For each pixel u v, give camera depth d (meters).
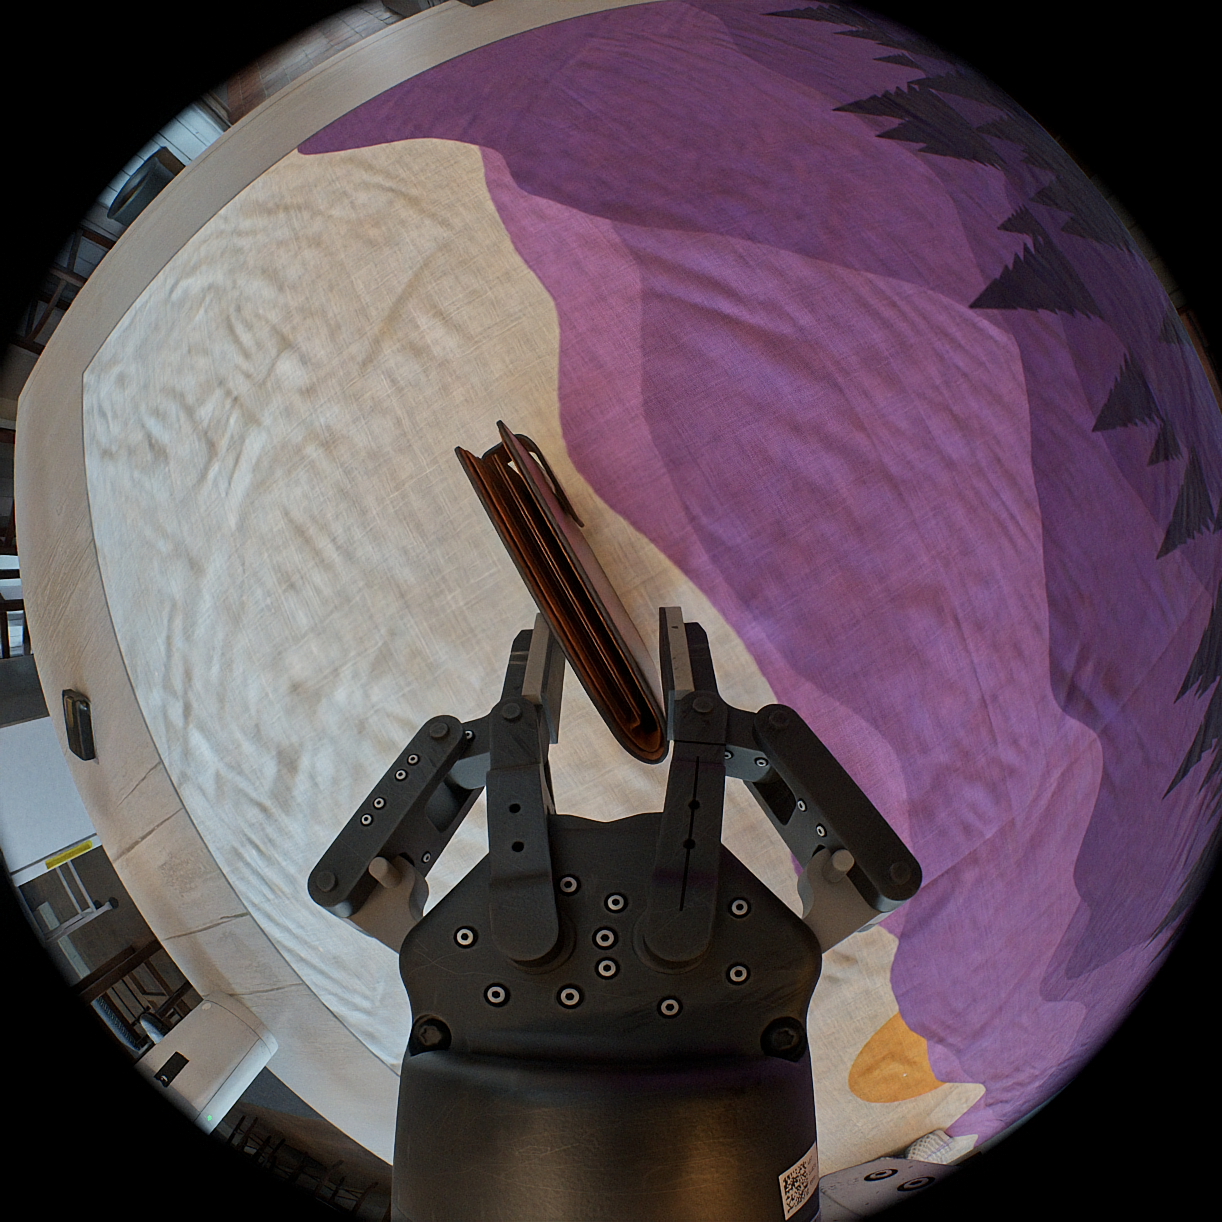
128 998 1.504
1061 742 0.221
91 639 0.267
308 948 0.263
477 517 0.237
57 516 0.267
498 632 0.239
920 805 0.230
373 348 0.236
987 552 0.220
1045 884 0.226
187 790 0.263
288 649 0.248
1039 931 0.227
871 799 0.232
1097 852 0.221
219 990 0.283
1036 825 0.225
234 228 0.238
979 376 0.214
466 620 0.240
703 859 0.085
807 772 0.102
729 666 0.233
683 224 0.221
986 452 0.217
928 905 0.233
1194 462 0.194
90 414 0.257
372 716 0.247
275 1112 1.435
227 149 0.236
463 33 0.215
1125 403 0.202
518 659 0.145
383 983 0.260
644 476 0.231
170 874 0.274
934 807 0.230
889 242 0.212
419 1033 0.063
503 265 0.229
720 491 0.229
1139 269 0.183
